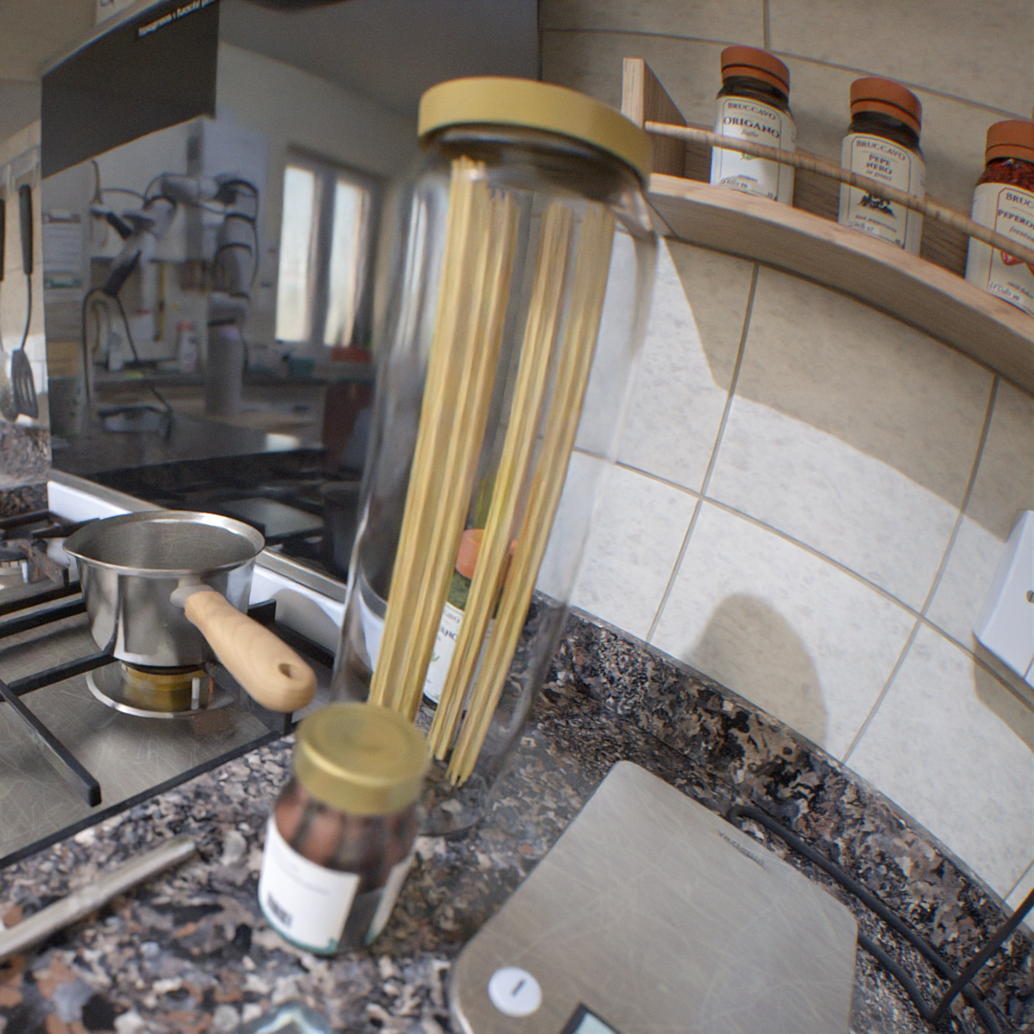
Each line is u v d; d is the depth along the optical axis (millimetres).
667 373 252
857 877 247
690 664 319
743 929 202
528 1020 178
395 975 216
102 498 661
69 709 425
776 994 177
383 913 209
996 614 132
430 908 239
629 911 211
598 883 223
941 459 140
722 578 281
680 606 311
